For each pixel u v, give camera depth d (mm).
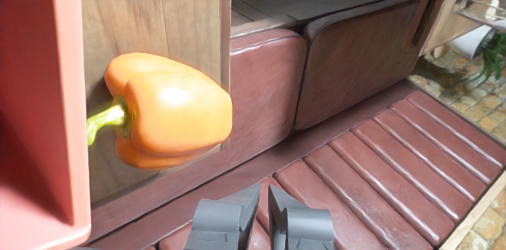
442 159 1158
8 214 89
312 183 979
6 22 81
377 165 1079
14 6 73
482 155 1229
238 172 1001
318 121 1113
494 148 1251
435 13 535
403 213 974
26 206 92
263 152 1080
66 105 69
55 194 95
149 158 205
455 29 631
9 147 105
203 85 209
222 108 219
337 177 1017
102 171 263
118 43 212
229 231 127
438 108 1373
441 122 1318
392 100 1399
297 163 1024
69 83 67
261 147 959
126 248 782
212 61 273
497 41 1436
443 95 1821
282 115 935
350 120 1260
